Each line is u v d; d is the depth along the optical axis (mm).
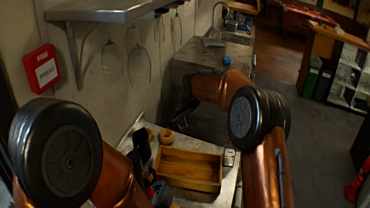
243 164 317
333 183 1820
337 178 1863
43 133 141
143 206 286
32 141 133
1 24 318
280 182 257
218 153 959
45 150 141
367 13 5199
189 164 890
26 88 422
